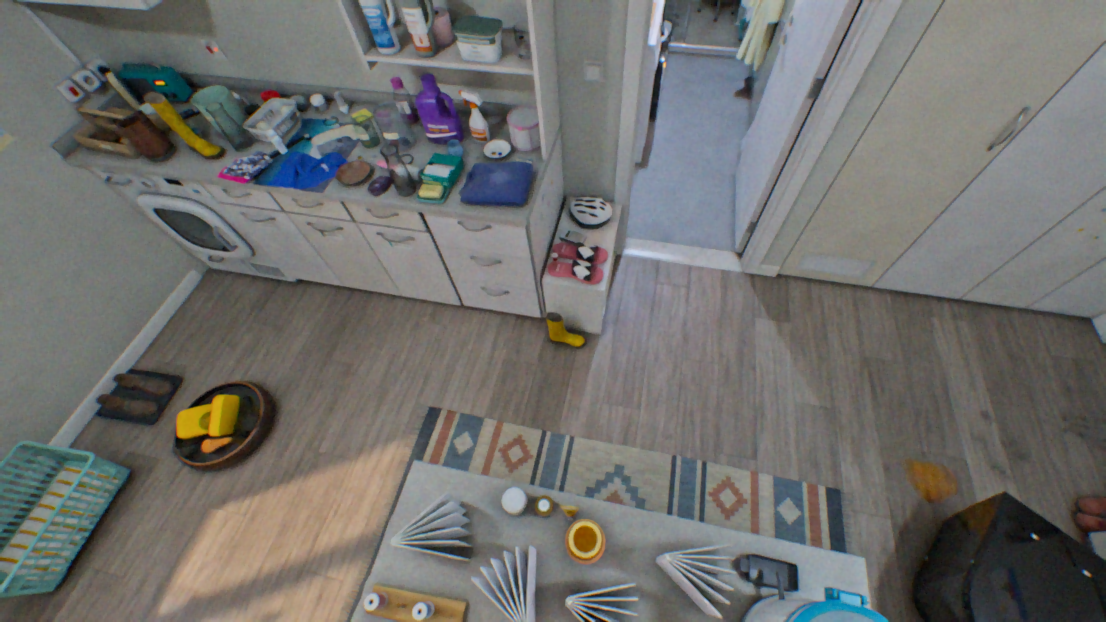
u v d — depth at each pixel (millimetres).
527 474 2101
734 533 1138
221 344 2539
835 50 1713
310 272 2544
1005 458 2075
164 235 2553
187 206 2176
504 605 994
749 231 2598
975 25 1450
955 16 1441
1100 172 1764
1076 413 2176
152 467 2176
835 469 2073
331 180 1904
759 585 1076
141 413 2292
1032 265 2220
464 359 2440
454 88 2053
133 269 2422
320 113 2170
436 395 2333
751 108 3513
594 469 2104
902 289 2557
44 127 1977
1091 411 2180
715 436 2173
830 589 845
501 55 1674
